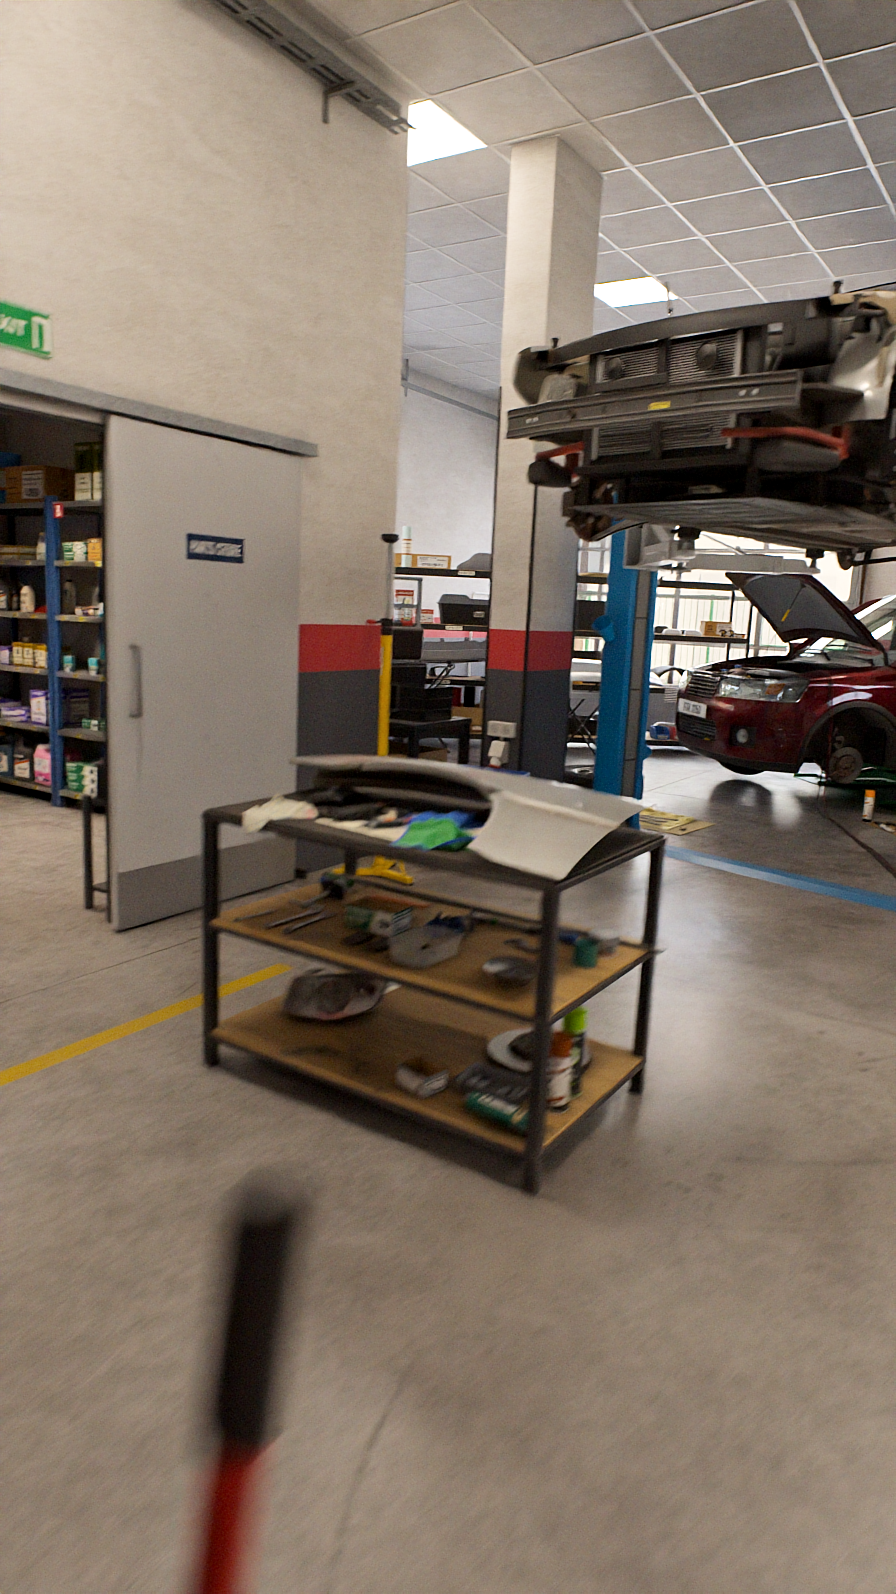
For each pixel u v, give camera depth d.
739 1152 2.683
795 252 6.958
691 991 3.834
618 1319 2.024
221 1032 3.001
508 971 2.597
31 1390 1.778
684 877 5.526
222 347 4.284
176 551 4.167
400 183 5.111
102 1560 1.475
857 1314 2.071
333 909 3.101
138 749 4.144
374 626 5.439
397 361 5.290
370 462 5.219
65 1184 2.397
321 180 4.639
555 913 2.311
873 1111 2.945
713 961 4.184
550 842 2.428
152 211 3.897
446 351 10.094
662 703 12.362
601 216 6.479
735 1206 2.434
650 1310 2.054
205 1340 1.915
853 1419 1.798
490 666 6.068
